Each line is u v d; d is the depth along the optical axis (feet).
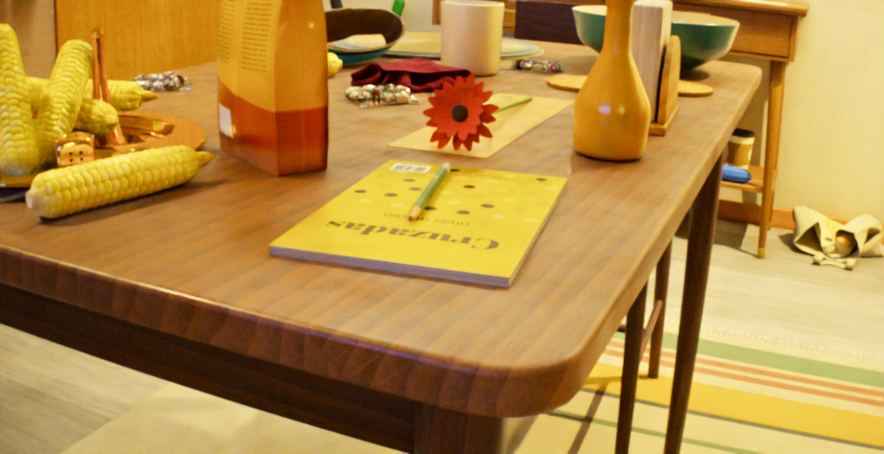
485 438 1.455
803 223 9.156
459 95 2.392
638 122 2.323
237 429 5.533
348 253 1.561
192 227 1.723
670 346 6.928
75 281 1.507
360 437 1.590
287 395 1.633
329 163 2.231
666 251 6.000
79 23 9.143
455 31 3.609
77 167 1.765
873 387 6.265
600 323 1.379
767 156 8.718
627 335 4.978
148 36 10.232
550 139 2.586
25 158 1.900
